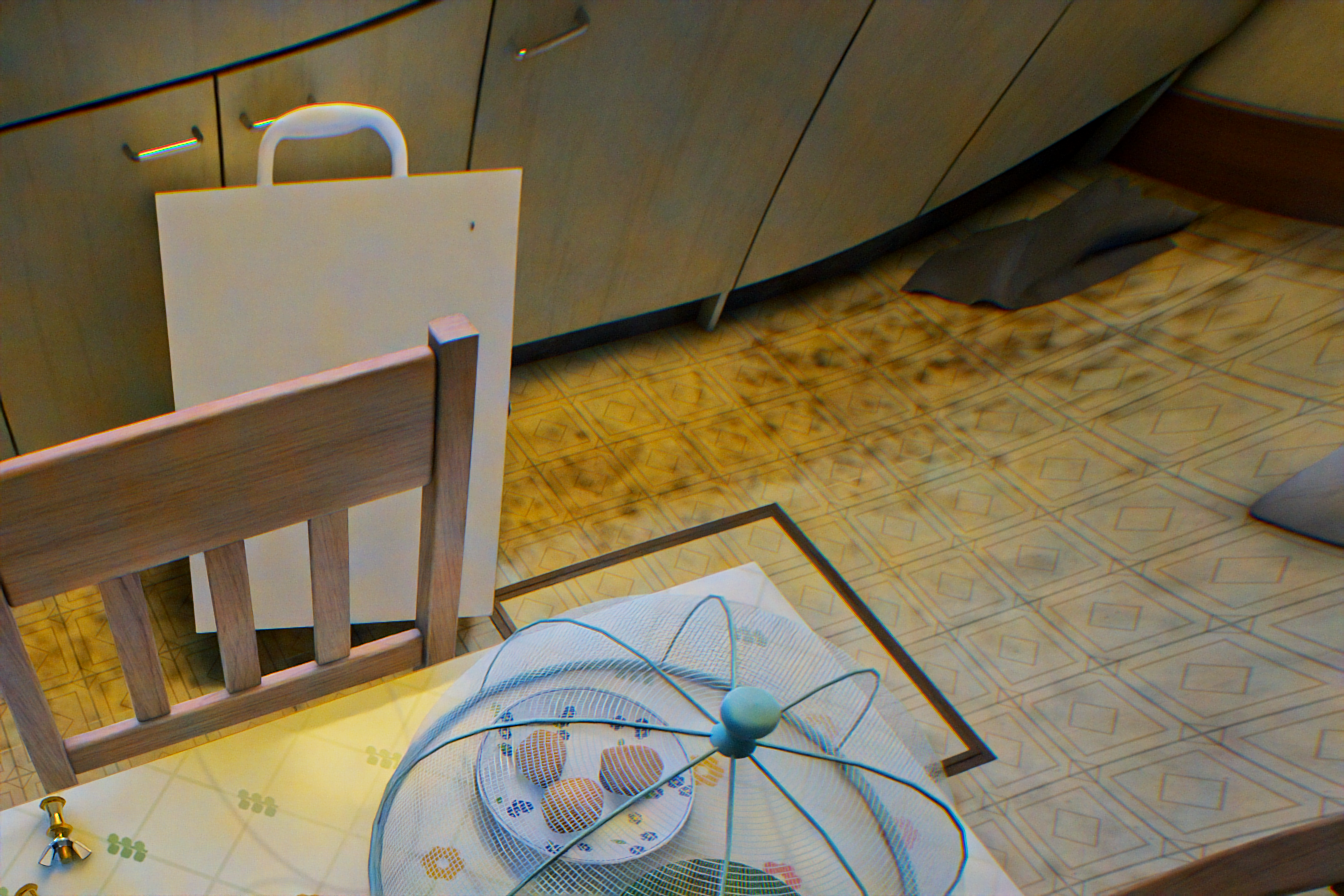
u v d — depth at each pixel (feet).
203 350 4.185
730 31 4.760
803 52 4.998
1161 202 6.035
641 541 5.460
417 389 2.212
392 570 4.721
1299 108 6.046
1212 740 4.659
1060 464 5.522
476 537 4.625
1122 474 5.439
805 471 5.647
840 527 5.433
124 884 2.090
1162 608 5.020
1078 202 6.111
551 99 4.622
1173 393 5.645
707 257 5.700
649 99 4.811
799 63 5.026
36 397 5.071
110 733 2.764
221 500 2.283
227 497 2.281
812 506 5.517
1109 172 6.457
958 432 5.710
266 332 4.140
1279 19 6.110
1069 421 5.656
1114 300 6.012
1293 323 5.730
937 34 5.286
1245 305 5.837
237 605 2.556
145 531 2.284
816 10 4.893
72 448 2.092
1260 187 6.102
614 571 5.367
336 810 2.139
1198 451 5.445
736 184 5.372
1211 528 5.212
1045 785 4.609
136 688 2.671
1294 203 6.033
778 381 6.020
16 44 3.761
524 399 6.054
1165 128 6.329
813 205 5.689
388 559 4.691
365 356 4.187
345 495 2.380
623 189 5.137
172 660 5.292
